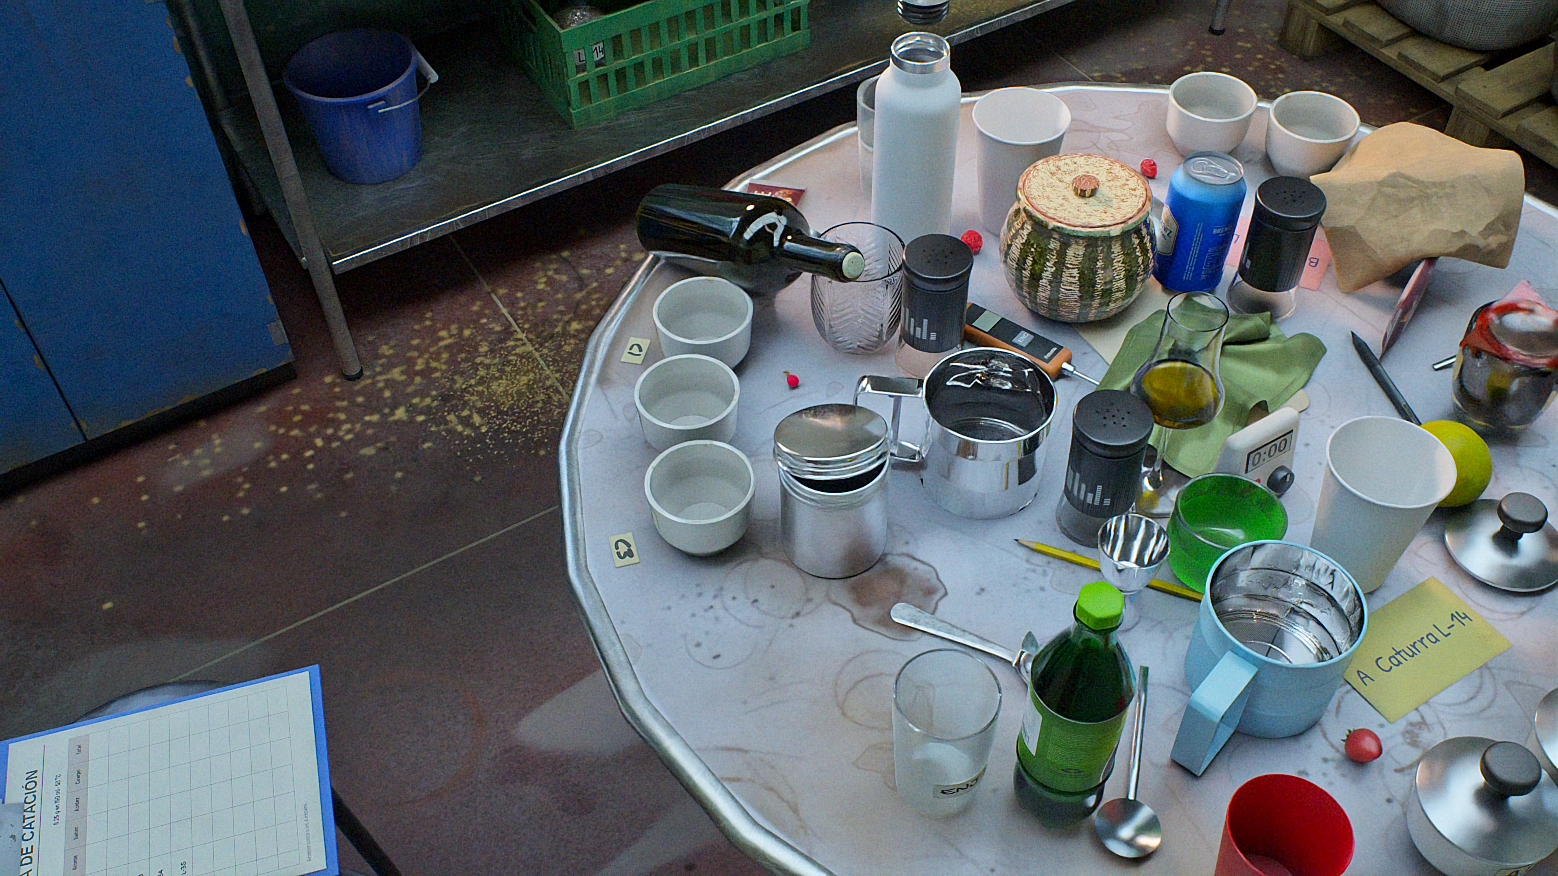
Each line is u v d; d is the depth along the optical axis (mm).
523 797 2021
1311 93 1459
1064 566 1143
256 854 1290
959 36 2834
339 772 2053
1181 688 1065
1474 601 1113
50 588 2282
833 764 1028
